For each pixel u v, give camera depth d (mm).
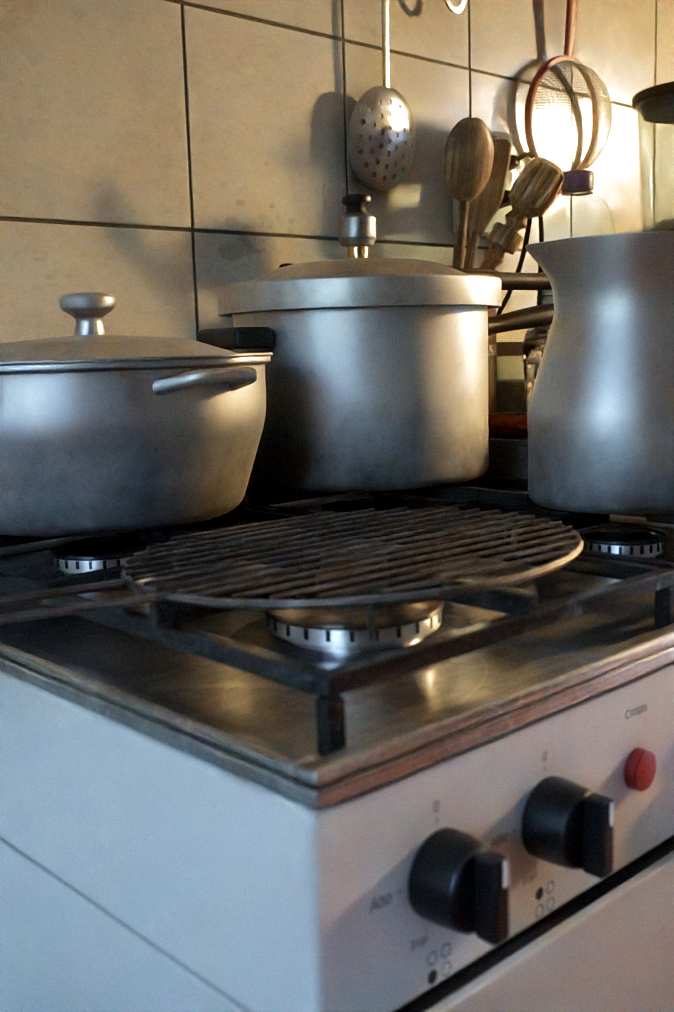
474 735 423
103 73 916
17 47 863
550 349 695
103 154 923
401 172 1143
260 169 1039
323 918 380
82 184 912
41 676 511
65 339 668
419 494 852
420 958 418
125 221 944
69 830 508
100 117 918
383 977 404
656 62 1489
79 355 628
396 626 514
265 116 1038
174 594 467
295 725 431
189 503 661
